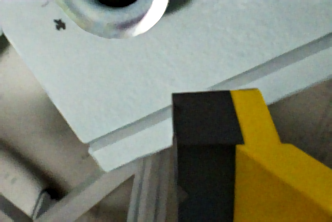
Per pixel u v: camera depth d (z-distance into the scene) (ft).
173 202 3.793
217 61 0.748
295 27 0.717
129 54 0.761
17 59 3.520
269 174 0.226
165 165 2.886
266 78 0.749
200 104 0.277
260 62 0.741
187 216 0.262
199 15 0.727
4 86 3.608
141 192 2.646
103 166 0.837
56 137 3.709
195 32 0.736
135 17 0.683
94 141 0.832
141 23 0.680
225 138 0.250
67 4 0.682
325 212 0.200
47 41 0.768
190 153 0.248
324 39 0.728
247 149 0.241
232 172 0.251
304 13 0.708
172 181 3.728
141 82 0.775
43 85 0.799
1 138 3.767
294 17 0.712
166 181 2.786
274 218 0.229
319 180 0.217
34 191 3.904
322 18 0.708
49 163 3.797
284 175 0.221
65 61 0.777
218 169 0.251
